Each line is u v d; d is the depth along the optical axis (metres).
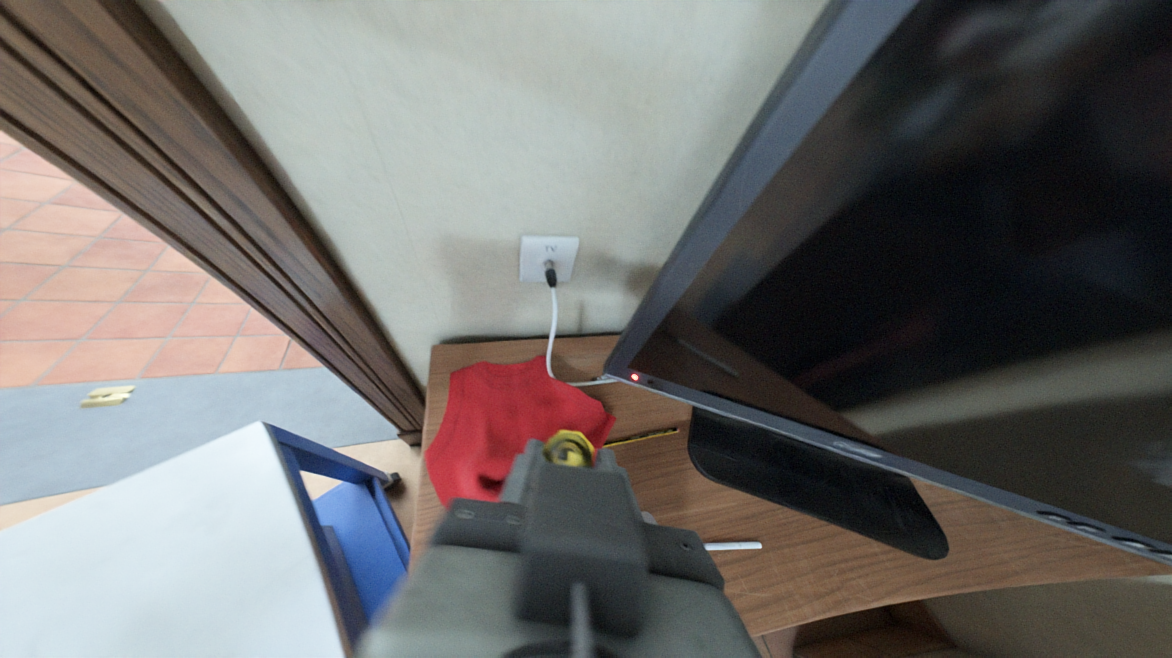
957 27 0.141
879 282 0.227
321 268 0.344
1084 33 0.141
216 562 0.359
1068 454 0.330
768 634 0.888
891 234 0.201
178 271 1.178
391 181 0.296
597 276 0.464
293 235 0.307
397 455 0.954
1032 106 0.155
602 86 0.261
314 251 0.327
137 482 0.388
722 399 0.411
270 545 0.370
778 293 0.253
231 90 0.235
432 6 0.212
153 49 0.209
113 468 0.855
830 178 0.184
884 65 0.149
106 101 0.228
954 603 0.866
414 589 0.075
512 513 0.105
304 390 1.015
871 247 0.209
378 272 0.386
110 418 0.910
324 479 0.892
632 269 0.465
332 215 0.316
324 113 0.249
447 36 0.223
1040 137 0.161
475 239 0.367
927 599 0.908
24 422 0.890
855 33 0.144
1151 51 0.143
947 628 0.887
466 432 0.437
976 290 0.219
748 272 0.244
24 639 0.329
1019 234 0.191
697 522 0.430
